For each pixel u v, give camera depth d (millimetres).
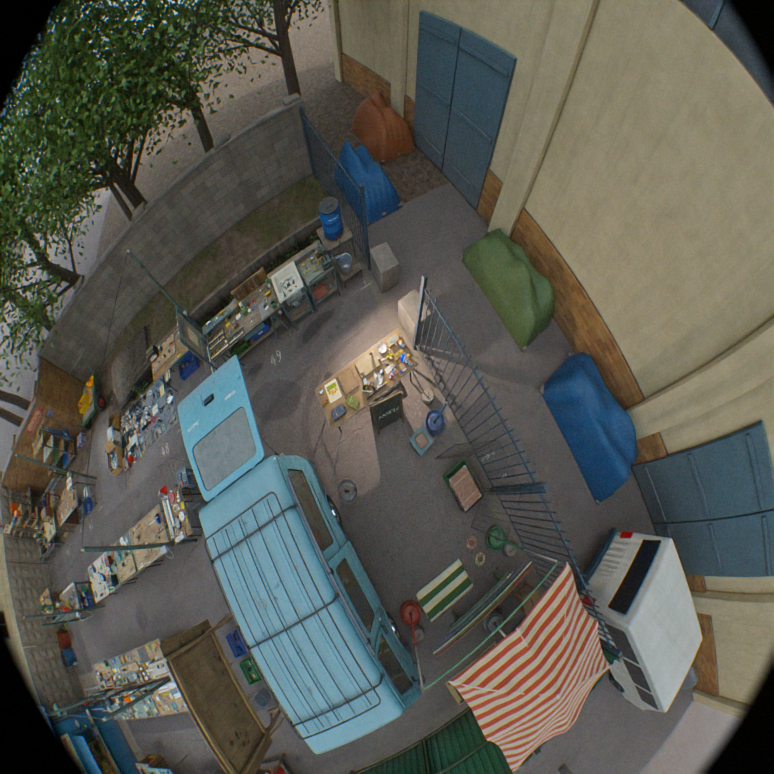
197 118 4255
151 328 4922
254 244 5672
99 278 3710
